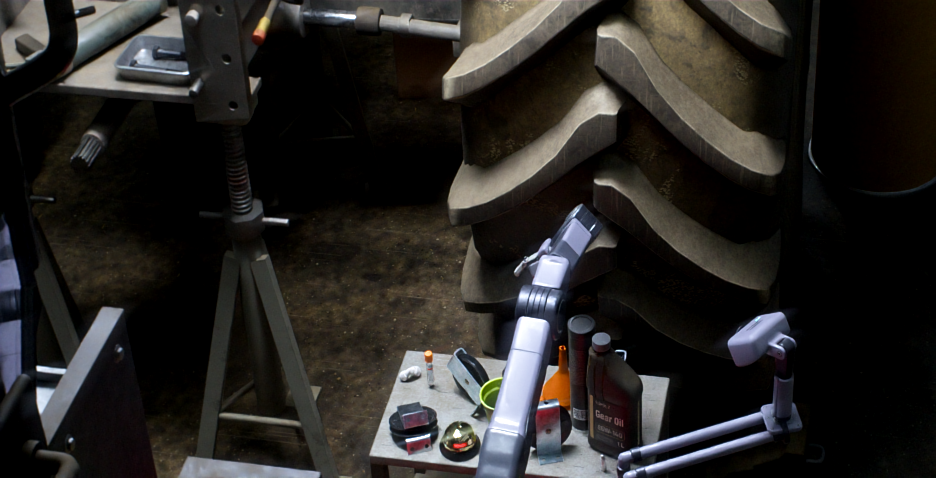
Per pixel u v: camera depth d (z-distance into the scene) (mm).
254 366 4006
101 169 5101
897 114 4858
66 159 5140
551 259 3084
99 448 2146
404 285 4691
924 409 4327
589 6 3296
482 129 3496
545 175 3424
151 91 3537
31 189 3870
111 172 5089
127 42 3685
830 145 5008
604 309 3621
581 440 3482
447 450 3437
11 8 3745
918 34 4726
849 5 4730
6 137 1618
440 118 5317
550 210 3542
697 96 3381
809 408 4105
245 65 3466
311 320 4576
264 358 3984
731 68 3370
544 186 3436
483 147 3514
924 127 4913
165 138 5047
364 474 4139
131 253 4791
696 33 3349
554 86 3409
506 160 3501
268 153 4903
